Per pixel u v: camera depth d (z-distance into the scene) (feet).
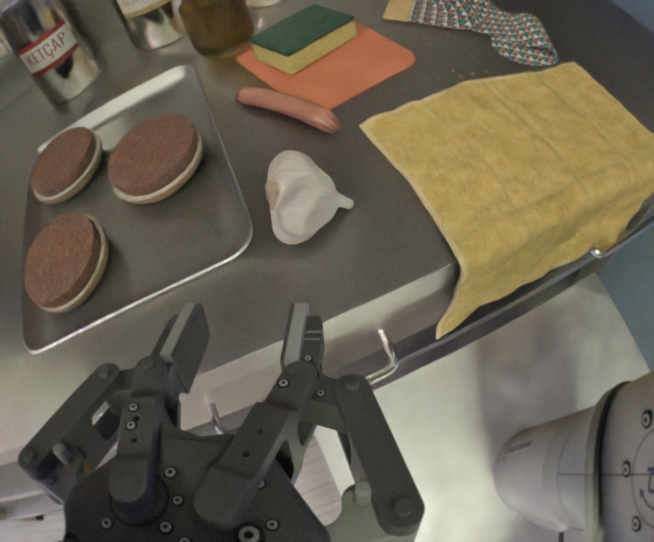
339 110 1.264
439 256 1.003
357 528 0.326
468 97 1.187
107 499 0.322
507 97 1.203
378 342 1.393
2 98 1.752
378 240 1.044
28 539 3.260
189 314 0.574
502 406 1.264
